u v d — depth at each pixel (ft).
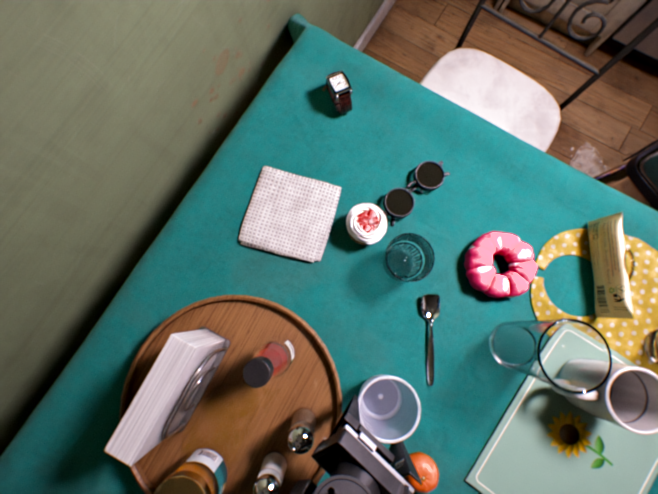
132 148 2.056
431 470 1.652
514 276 1.802
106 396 1.825
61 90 1.511
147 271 1.888
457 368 1.836
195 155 2.683
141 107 1.950
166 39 1.854
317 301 1.897
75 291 2.288
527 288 1.809
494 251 1.836
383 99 2.069
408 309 1.887
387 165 2.019
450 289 1.903
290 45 3.075
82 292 2.357
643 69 4.814
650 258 1.915
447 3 5.006
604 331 1.853
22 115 1.428
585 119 4.704
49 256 1.939
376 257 1.933
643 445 1.753
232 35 2.310
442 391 1.818
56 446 1.779
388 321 1.877
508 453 1.752
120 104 1.815
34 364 2.324
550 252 1.923
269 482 1.419
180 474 1.403
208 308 1.802
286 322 1.788
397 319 1.879
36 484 1.756
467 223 1.961
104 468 1.769
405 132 2.052
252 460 1.684
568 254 1.918
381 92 2.068
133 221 2.436
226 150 2.003
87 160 1.819
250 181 2.009
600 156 4.620
